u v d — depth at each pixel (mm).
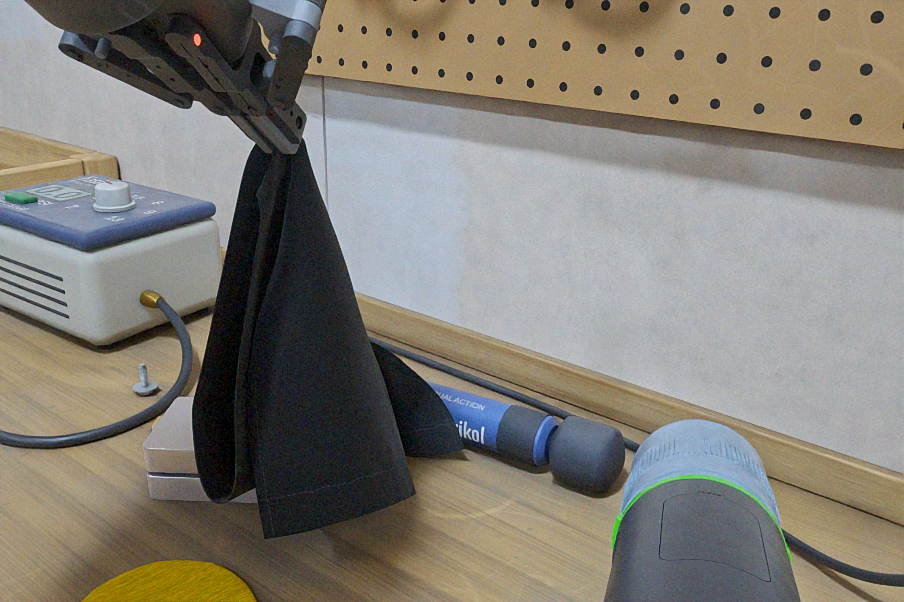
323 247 418
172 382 625
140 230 662
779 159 474
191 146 829
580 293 586
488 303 643
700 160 503
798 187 472
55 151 964
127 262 655
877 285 460
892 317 460
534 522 474
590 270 576
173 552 442
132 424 557
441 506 486
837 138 431
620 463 495
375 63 616
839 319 479
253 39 350
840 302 475
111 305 652
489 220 619
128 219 664
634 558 272
